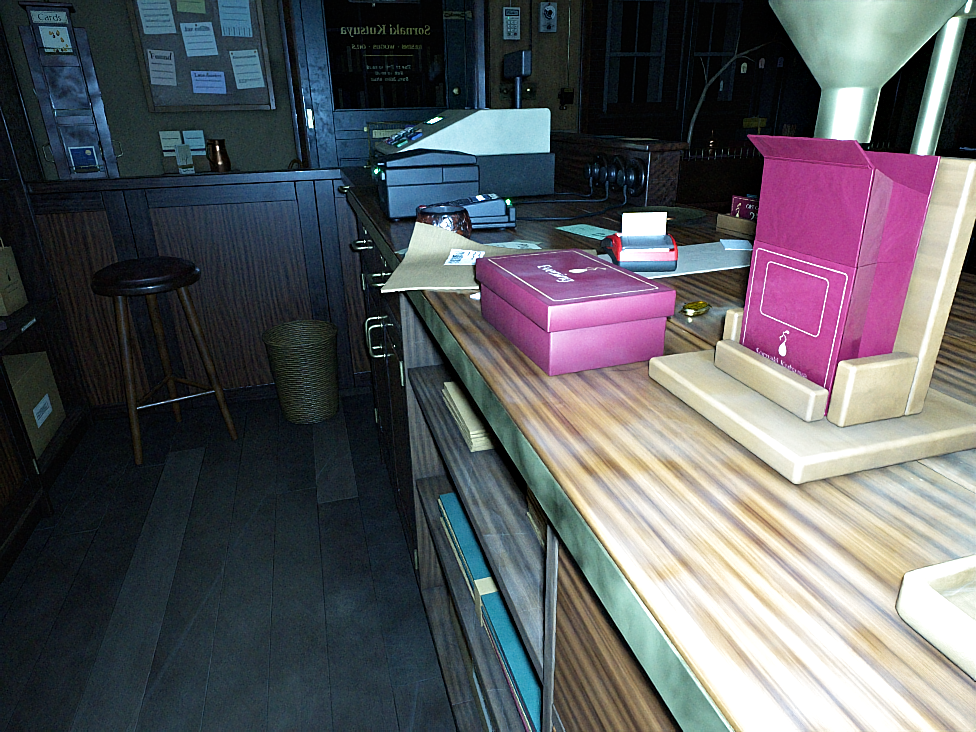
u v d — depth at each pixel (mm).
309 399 2372
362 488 2007
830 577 293
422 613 1507
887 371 379
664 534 325
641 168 1291
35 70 2732
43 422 2099
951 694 235
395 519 1852
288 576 1635
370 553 1713
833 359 389
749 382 442
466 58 3614
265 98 3363
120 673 1363
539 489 409
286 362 2297
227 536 1794
